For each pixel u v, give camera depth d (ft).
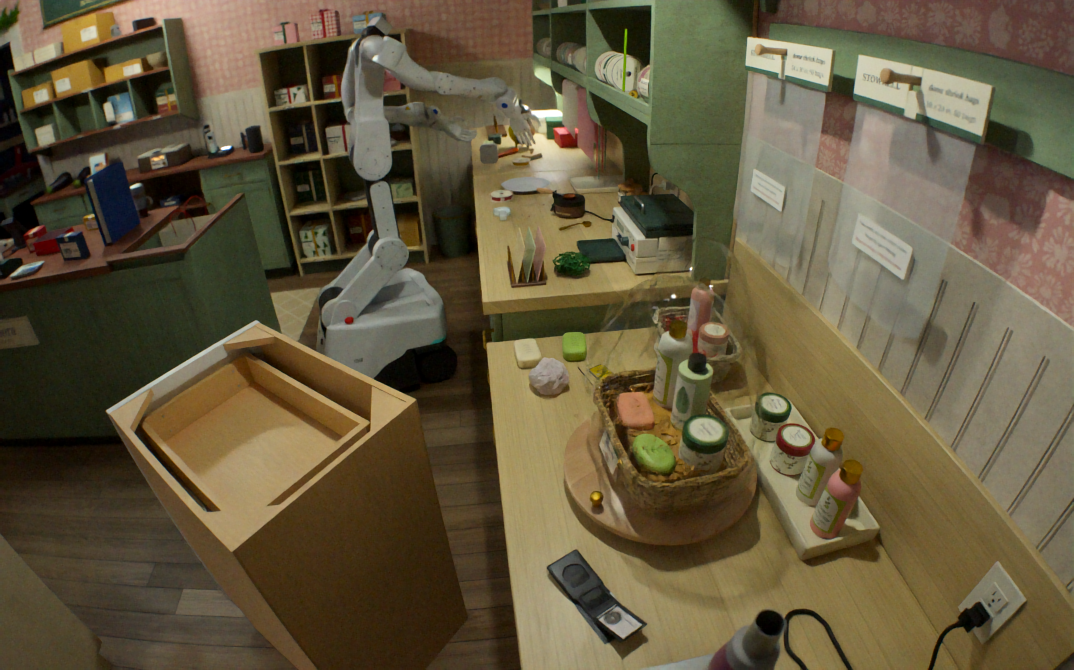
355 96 6.592
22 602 3.057
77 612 4.434
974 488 1.922
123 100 9.283
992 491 1.856
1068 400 1.473
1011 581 1.644
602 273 4.645
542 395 3.831
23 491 5.836
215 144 10.146
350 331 7.367
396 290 8.483
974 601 1.839
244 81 10.145
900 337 2.473
